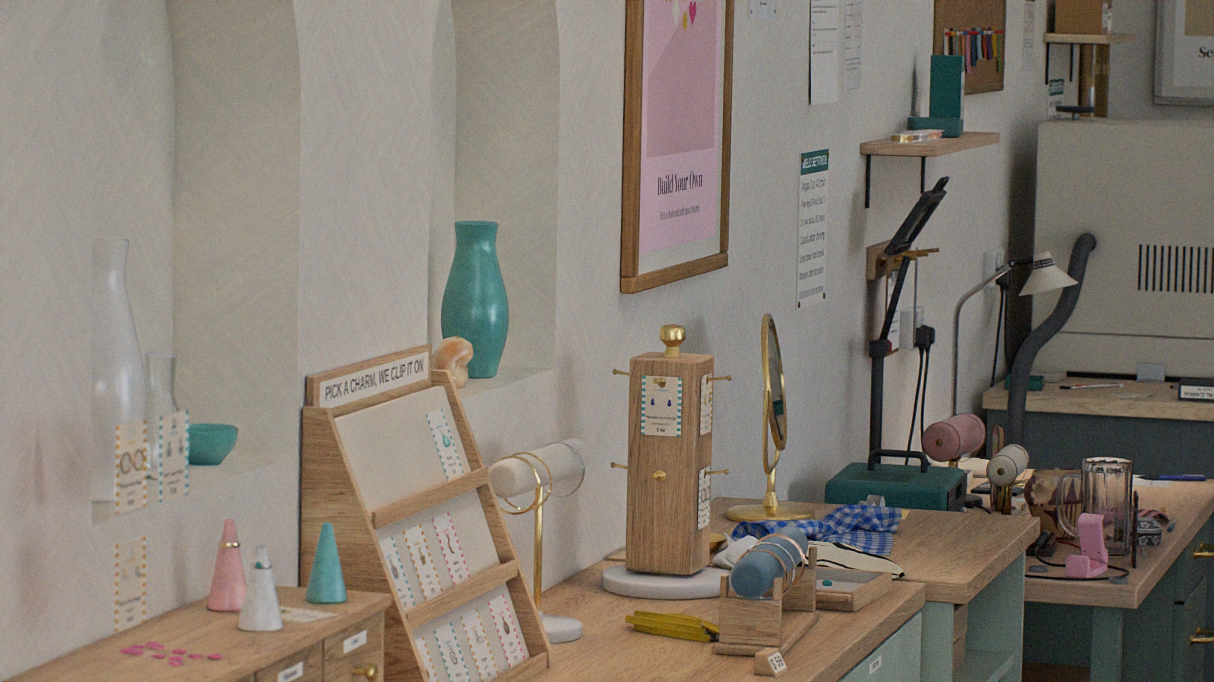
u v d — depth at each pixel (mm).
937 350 6927
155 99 3479
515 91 4364
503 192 4380
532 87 4356
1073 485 5851
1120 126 7526
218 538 3330
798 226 5664
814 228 5776
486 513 3878
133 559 2922
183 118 3525
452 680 3634
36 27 2892
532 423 4300
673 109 4826
